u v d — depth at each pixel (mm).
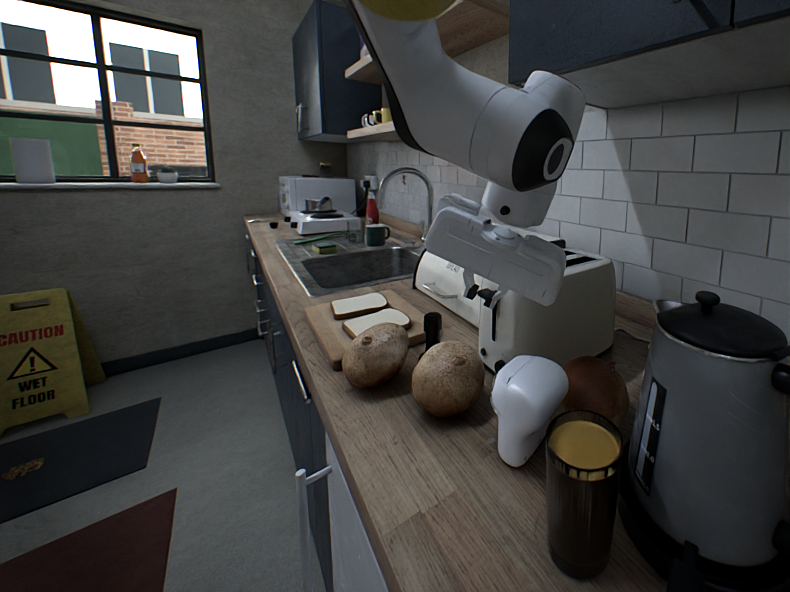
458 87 305
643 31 434
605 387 451
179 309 2094
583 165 919
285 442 1509
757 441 281
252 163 2258
